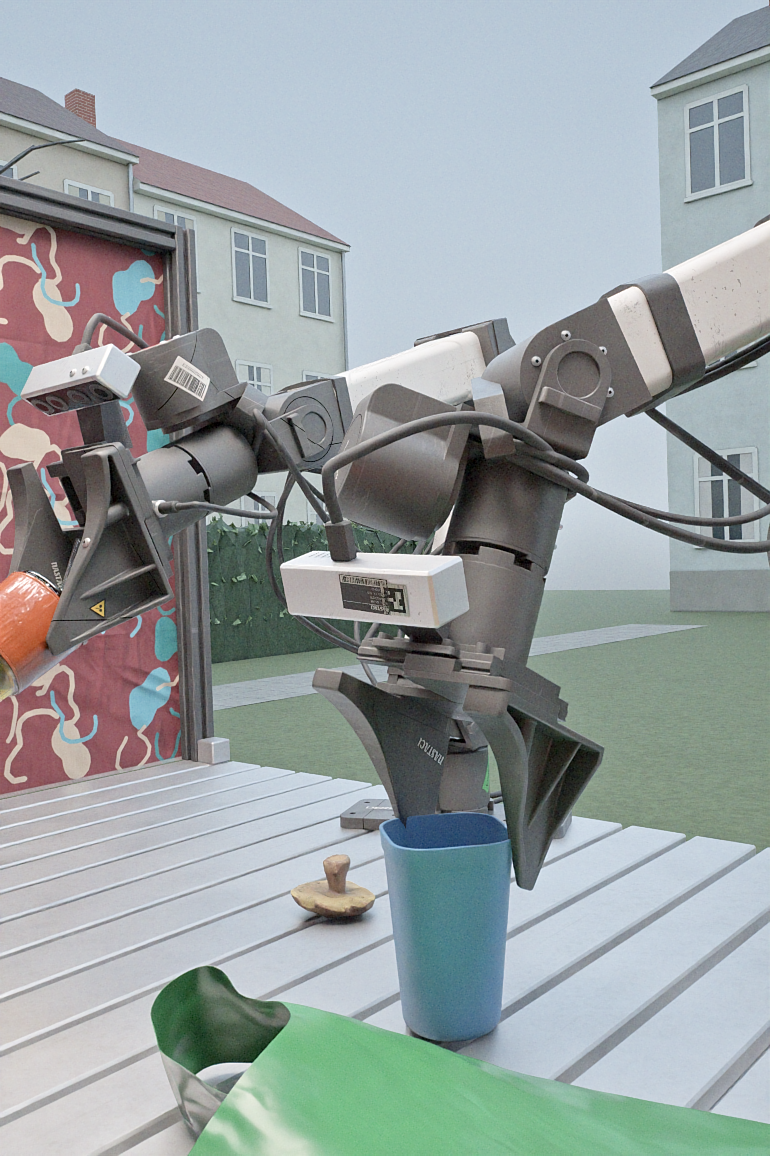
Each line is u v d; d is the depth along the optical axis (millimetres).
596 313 510
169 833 896
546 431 497
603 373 504
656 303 518
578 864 767
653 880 724
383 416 501
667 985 550
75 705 1125
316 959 601
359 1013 532
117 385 611
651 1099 436
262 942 636
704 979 555
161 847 862
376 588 434
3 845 878
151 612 1203
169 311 1216
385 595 432
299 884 744
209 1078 466
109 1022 527
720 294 537
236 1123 352
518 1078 435
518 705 444
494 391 509
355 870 771
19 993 574
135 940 642
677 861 766
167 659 1220
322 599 458
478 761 872
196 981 454
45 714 1097
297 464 735
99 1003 551
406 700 539
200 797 1041
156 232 1187
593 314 510
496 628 492
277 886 739
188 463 677
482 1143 371
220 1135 350
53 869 800
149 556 618
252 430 714
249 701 7907
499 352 871
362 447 451
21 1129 429
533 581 506
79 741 1128
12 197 1042
